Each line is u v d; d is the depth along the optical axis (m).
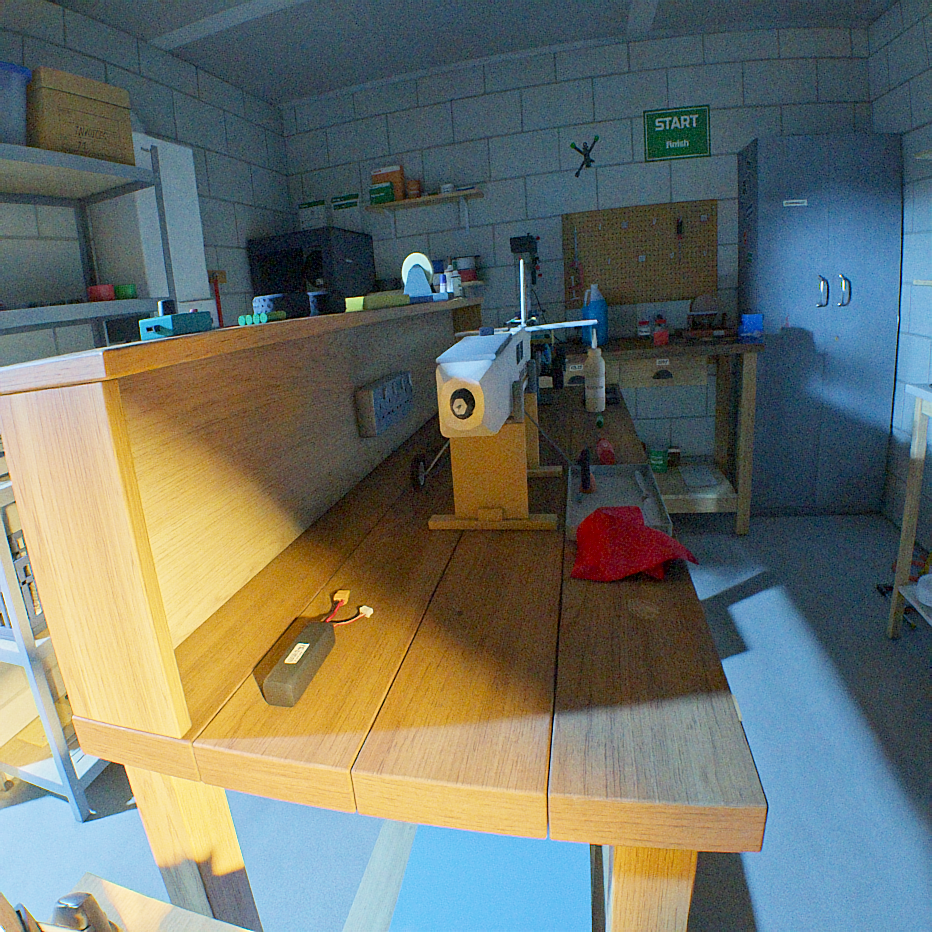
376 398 1.134
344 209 3.620
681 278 3.227
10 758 1.588
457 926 0.986
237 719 0.492
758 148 2.645
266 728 0.478
